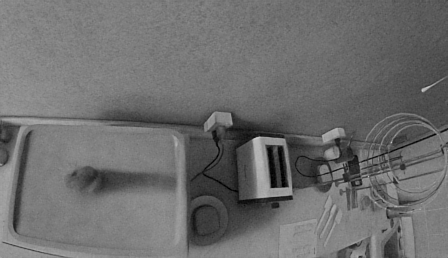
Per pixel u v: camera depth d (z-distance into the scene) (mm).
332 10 191
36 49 407
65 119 771
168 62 432
